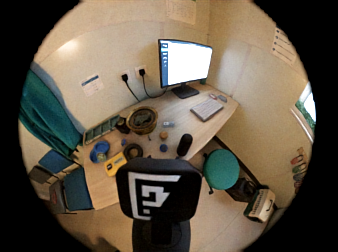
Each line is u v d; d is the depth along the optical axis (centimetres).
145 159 5.6
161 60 38.7
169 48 35.0
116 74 39.8
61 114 23.6
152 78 57.1
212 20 32.6
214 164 50.1
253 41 21.2
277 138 32.7
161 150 35.8
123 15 16.1
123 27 21.9
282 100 22.4
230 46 40.3
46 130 13.8
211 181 42.8
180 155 33.8
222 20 26.6
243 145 74.1
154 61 48.2
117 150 36.3
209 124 46.1
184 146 26.7
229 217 41.4
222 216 45.6
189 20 31.8
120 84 45.0
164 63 40.9
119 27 20.8
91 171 27.4
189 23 34.1
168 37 38.9
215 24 34.2
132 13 17.2
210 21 34.7
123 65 38.7
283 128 25.8
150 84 59.8
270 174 38.4
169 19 28.1
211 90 73.9
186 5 20.1
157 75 57.7
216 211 52.6
